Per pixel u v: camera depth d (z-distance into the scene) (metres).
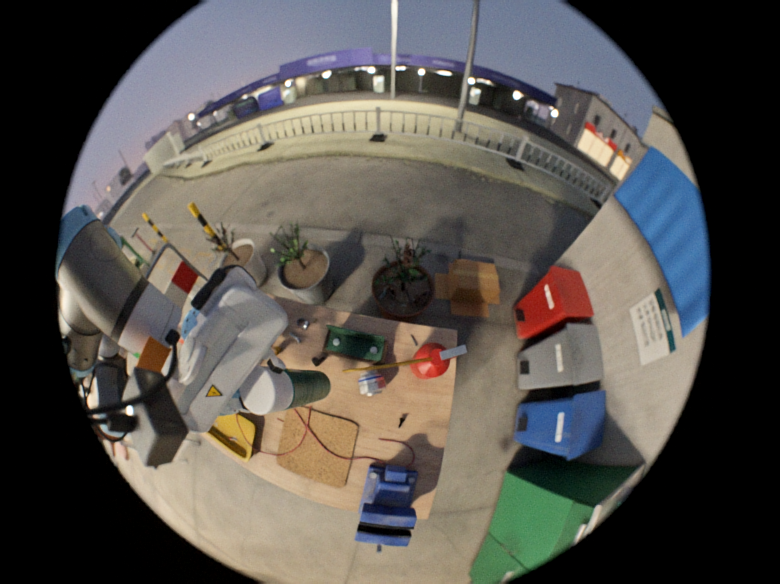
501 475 0.693
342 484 0.252
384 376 0.404
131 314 0.051
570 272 0.931
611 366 0.528
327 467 0.275
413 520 0.147
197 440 0.692
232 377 0.136
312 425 0.330
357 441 0.319
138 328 0.055
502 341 1.270
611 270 0.675
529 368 0.998
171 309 0.090
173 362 0.059
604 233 0.737
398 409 0.362
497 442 0.854
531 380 0.933
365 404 0.368
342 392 0.381
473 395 1.070
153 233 2.213
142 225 2.575
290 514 0.523
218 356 0.124
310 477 0.254
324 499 0.225
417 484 0.256
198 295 0.111
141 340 0.056
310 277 1.231
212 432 0.265
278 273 1.208
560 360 0.723
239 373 0.142
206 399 0.112
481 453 0.826
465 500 0.622
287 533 0.394
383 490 0.209
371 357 0.402
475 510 0.551
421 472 0.274
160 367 0.056
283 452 0.282
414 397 0.376
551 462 0.565
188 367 0.095
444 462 0.821
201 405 0.107
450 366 0.413
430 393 0.380
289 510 0.545
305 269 1.267
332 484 0.250
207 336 0.112
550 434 0.556
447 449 0.874
